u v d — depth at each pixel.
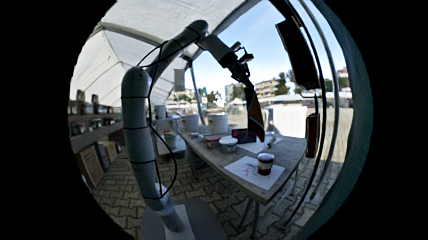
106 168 0.787
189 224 0.308
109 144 1.188
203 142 0.887
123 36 1.092
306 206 0.423
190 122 1.314
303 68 0.268
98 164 0.627
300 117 1.361
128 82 0.184
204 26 0.284
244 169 0.435
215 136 0.806
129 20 0.725
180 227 0.254
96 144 0.725
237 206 0.679
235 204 0.711
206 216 0.386
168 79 3.304
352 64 0.096
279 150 0.576
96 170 0.526
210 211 0.428
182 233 0.236
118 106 5.781
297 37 0.246
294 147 0.567
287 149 0.564
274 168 0.397
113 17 0.487
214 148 0.738
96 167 0.553
